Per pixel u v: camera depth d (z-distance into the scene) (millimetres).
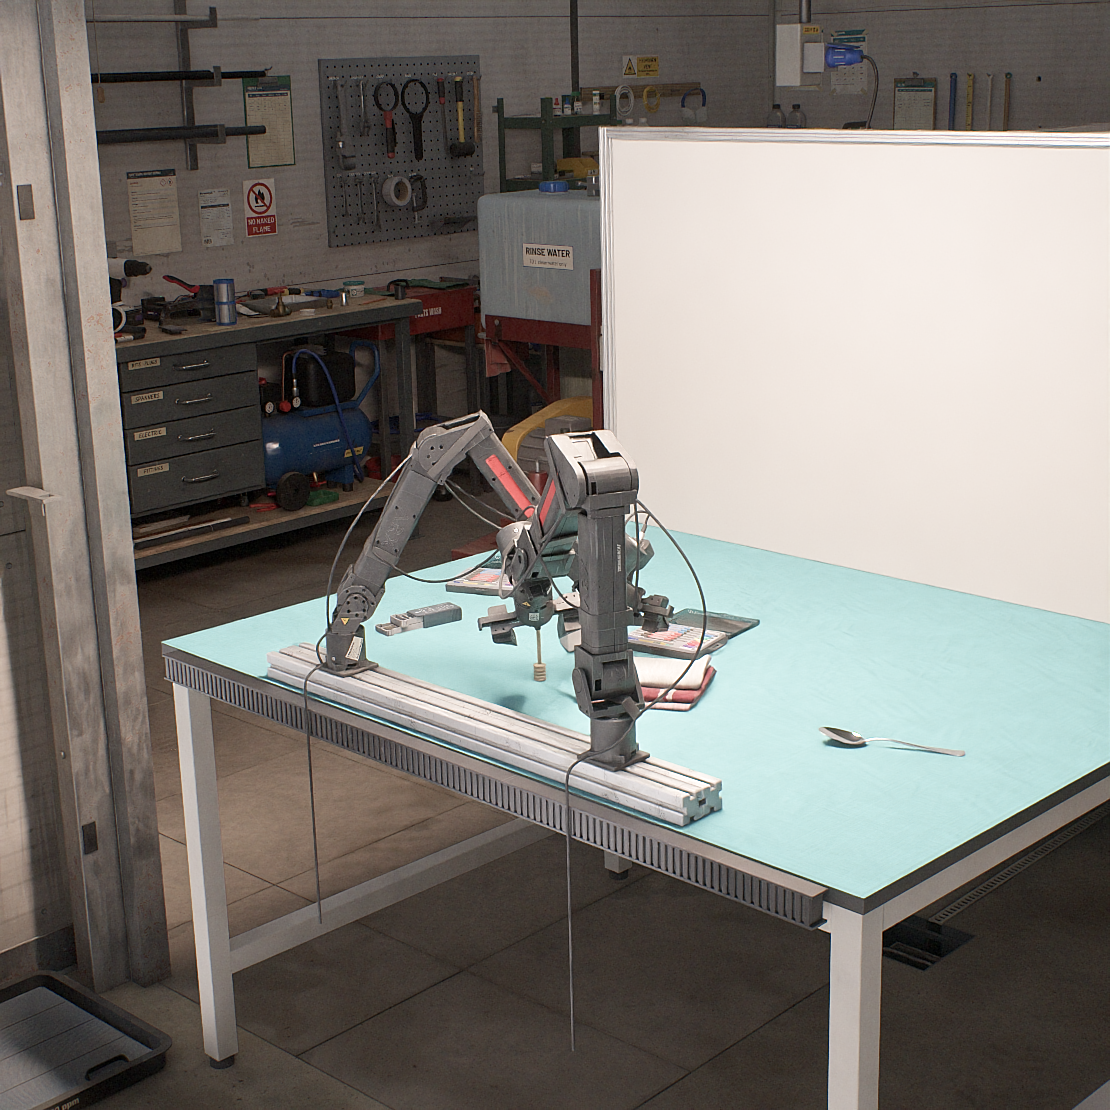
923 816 2326
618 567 2369
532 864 4103
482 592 3328
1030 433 3104
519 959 3674
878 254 3249
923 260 3185
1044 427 3083
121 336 5967
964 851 2252
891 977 3564
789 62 4649
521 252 5310
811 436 3440
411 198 7471
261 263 6993
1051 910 3821
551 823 2429
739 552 3569
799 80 4644
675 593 3310
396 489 2765
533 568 2541
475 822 4336
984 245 3093
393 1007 3501
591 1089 3206
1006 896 3889
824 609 3193
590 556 2355
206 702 3132
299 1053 3348
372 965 3665
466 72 7580
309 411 6550
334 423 6621
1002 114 8323
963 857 2253
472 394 7428
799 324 3406
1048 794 2384
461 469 7967
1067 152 2949
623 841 2340
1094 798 2498
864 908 2112
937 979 3552
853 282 3300
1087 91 8023
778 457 3508
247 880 4060
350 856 4169
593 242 5111
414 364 7662
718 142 3453
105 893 3548
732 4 8801
